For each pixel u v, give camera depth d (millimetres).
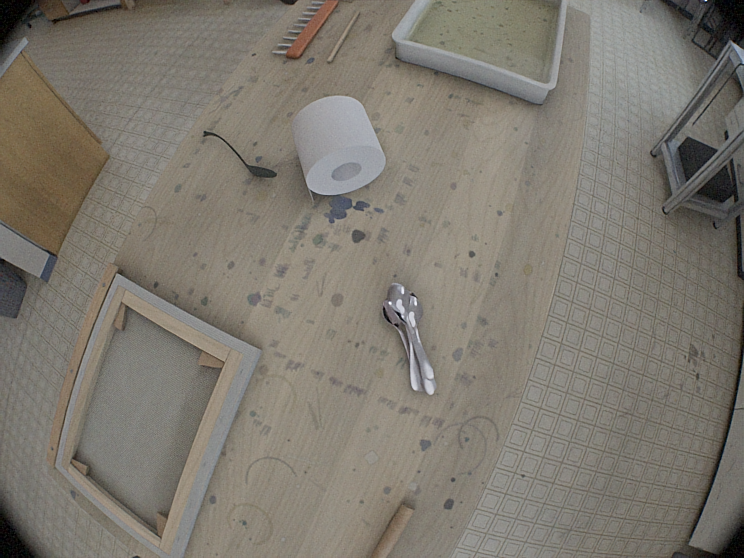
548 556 1061
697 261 1348
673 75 1689
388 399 538
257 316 578
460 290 578
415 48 664
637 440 1163
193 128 690
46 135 1162
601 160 1498
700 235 1383
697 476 1078
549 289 572
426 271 588
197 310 584
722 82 1712
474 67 653
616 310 1311
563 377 1255
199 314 582
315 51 734
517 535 1100
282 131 672
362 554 471
